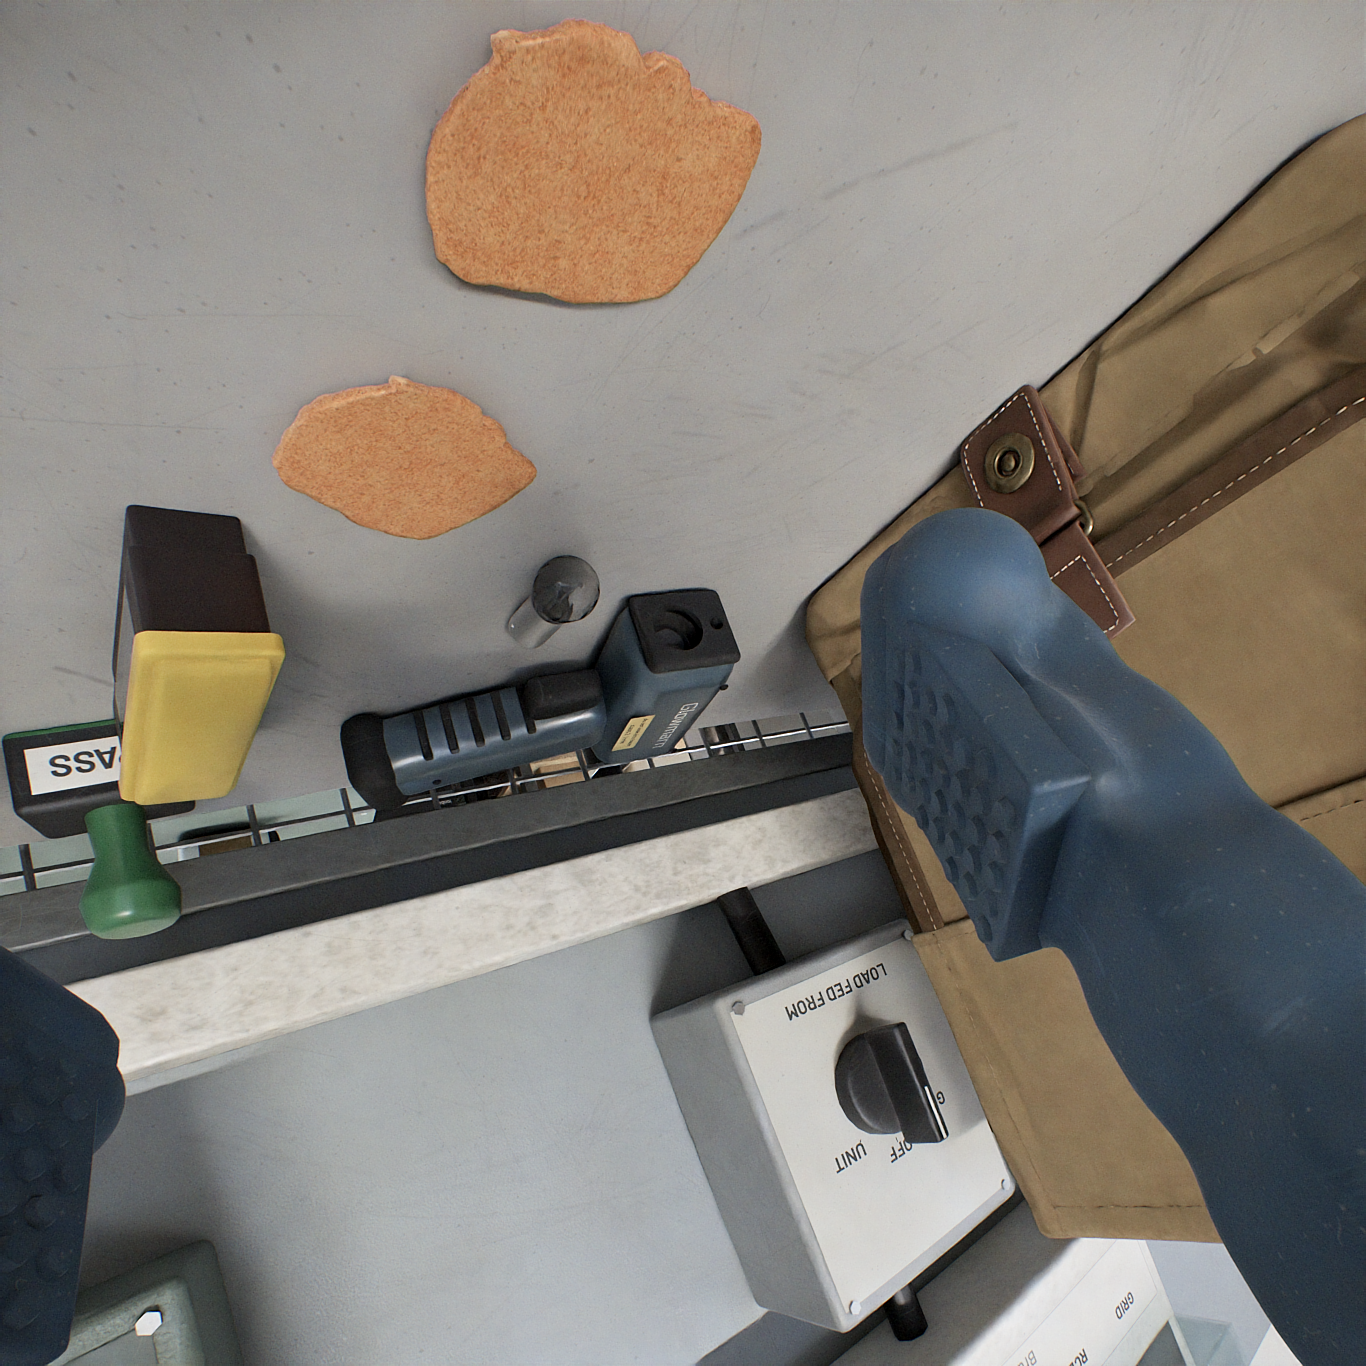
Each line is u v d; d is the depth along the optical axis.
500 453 0.190
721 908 0.444
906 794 0.093
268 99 0.108
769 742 0.908
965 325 0.214
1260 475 0.200
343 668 0.267
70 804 0.221
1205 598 0.221
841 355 0.210
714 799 0.490
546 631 0.269
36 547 0.164
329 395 0.156
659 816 0.465
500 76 0.109
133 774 0.194
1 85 0.100
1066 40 0.142
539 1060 0.377
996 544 0.072
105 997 0.263
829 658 0.360
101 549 0.171
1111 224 0.192
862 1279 0.337
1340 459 0.187
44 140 0.105
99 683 0.216
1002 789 0.064
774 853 0.456
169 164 0.110
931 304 0.201
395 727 0.304
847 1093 0.359
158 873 0.231
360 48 0.106
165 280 0.124
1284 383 0.192
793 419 0.231
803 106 0.136
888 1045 0.360
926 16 0.129
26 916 0.281
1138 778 0.060
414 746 0.303
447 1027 0.359
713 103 0.126
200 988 0.281
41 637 0.190
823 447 0.251
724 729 1.010
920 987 0.418
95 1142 0.077
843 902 0.516
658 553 0.279
